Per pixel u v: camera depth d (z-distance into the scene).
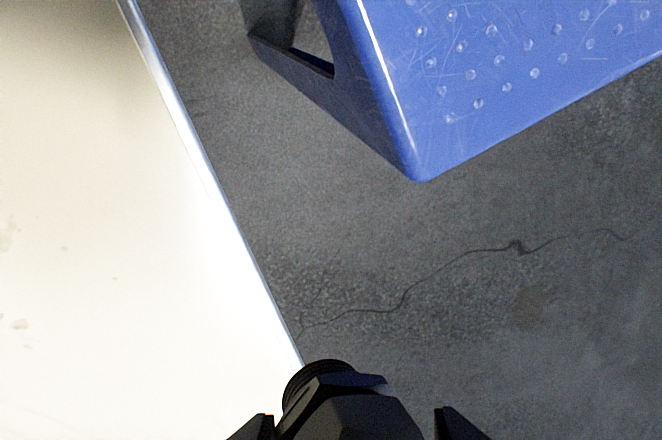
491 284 1.336
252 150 1.060
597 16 0.580
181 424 0.299
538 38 0.573
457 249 1.270
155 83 0.228
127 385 0.281
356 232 1.187
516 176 1.232
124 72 0.223
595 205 1.320
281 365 0.300
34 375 0.266
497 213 1.258
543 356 1.480
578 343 1.494
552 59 0.586
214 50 0.972
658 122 1.270
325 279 1.214
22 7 0.205
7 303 0.249
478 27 0.553
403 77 0.551
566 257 1.362
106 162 0.235
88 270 0.252
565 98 0.606
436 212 1.217
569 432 1.636
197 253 0.262
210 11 0.945
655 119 1.265
